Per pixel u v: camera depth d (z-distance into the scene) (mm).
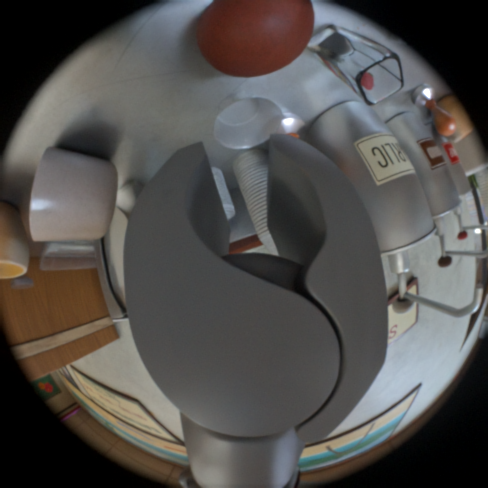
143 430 288
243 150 189
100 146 83
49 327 115
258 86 90
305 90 98
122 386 331
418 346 215
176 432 288
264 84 89
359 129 111
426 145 93
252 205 198
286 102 115
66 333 157
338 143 136
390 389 209
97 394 347
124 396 315
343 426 214
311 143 179
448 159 90
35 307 95
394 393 198
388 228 116
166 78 58
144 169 149
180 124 111
